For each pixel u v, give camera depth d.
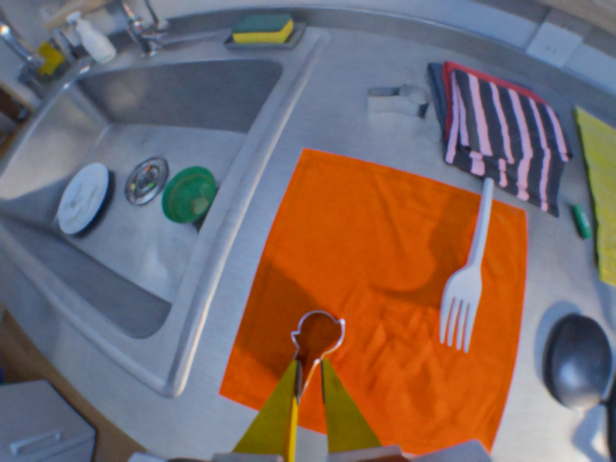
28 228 0.393
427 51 0.305
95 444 0.836
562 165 0.208
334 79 0.292
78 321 0.214
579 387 0.132
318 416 0.171
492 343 0.172
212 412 0.179
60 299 0.228
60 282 0.237
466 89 0.226
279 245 0.223
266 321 0.202
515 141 0.215
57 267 0.277
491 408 0.152
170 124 0.555
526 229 0.201
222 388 0.185
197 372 0.192
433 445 0.150
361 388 0.176
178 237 0.451
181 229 0.456
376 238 0.216
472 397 0.159
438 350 0.178
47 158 0.459
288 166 0.251
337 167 0.244
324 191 0.237
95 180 0.534
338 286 0.206
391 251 0.211
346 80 0.289
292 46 0.321
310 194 0.237
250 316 0.205
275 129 0.265
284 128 0.269
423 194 0.225
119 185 0.520
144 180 0.504
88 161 0.576
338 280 0.208
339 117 0.267
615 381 0.131
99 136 0.599
